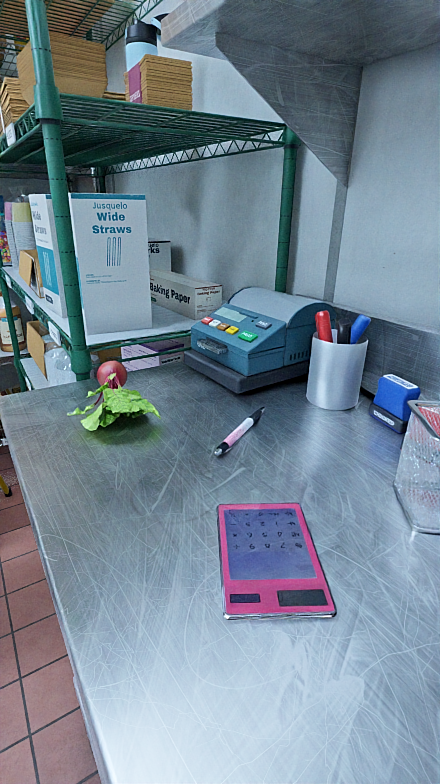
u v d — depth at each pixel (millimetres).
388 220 671
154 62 732
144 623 290
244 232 1001
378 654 271
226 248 1080
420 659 269
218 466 465
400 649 274
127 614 296
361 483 439
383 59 615
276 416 577
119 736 228
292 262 881
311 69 608
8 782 910
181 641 278
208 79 1000
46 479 439
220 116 691
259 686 252
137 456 481
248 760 219
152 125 786
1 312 1761
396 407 530
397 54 594
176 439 517
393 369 687
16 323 1805
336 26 504
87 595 310
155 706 242
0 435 2268
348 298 773
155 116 709
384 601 308
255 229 963
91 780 915
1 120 1019
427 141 594
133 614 296
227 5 454
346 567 336
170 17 542
